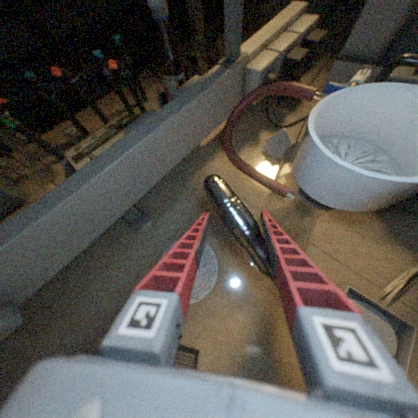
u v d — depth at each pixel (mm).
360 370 54
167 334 67
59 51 1209
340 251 331
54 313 346
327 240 343
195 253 113
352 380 52
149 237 393
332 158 109
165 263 103
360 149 160
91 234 326
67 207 263
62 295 359
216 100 382
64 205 258
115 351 64
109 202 316
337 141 168
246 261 344
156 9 376
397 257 317
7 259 245
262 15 829
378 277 307
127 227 412
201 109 362
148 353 61
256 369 272
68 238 294
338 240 340
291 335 80
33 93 1165
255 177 251
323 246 339
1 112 414
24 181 525
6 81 1239
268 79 401
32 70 1281
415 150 137
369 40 418
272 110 535
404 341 257
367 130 158
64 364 53
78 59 1294
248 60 390
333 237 344
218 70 366
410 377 253
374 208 130
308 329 64
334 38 665
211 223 390
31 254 264
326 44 656
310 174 135
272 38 412
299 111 518
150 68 752
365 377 53
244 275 332
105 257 384
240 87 422
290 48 419
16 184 523
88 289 358
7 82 1231
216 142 503
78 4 1531
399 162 149
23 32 1410
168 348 68
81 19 1580
